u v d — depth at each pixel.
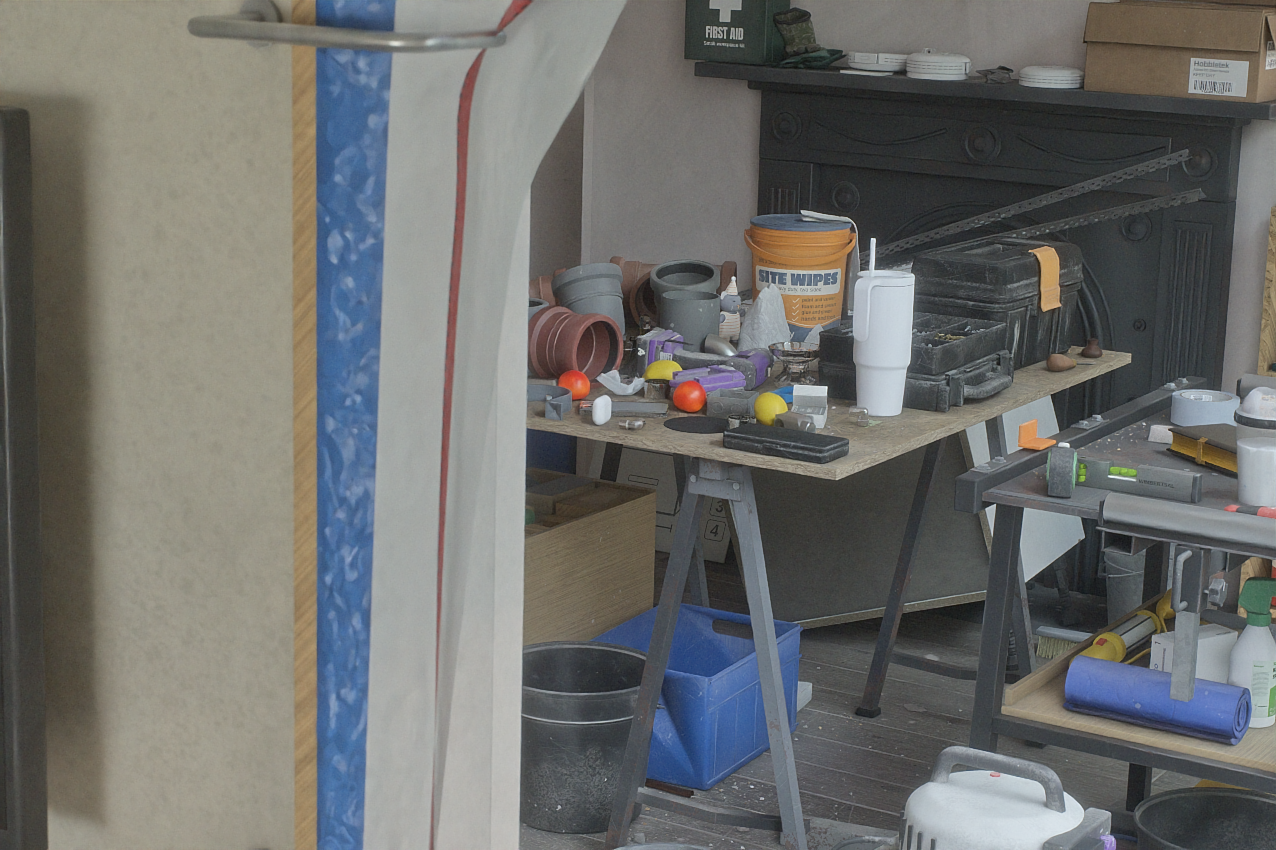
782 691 4.104
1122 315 5.824
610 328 4.445
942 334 4.449
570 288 4.587
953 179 5.993
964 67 5.827
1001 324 4.525
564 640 4.871
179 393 1.413
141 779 1.482
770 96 6.174
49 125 1.431
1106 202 5.797
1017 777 3.377
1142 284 5.785
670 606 4.146
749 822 4.187
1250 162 5.623
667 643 4.175
